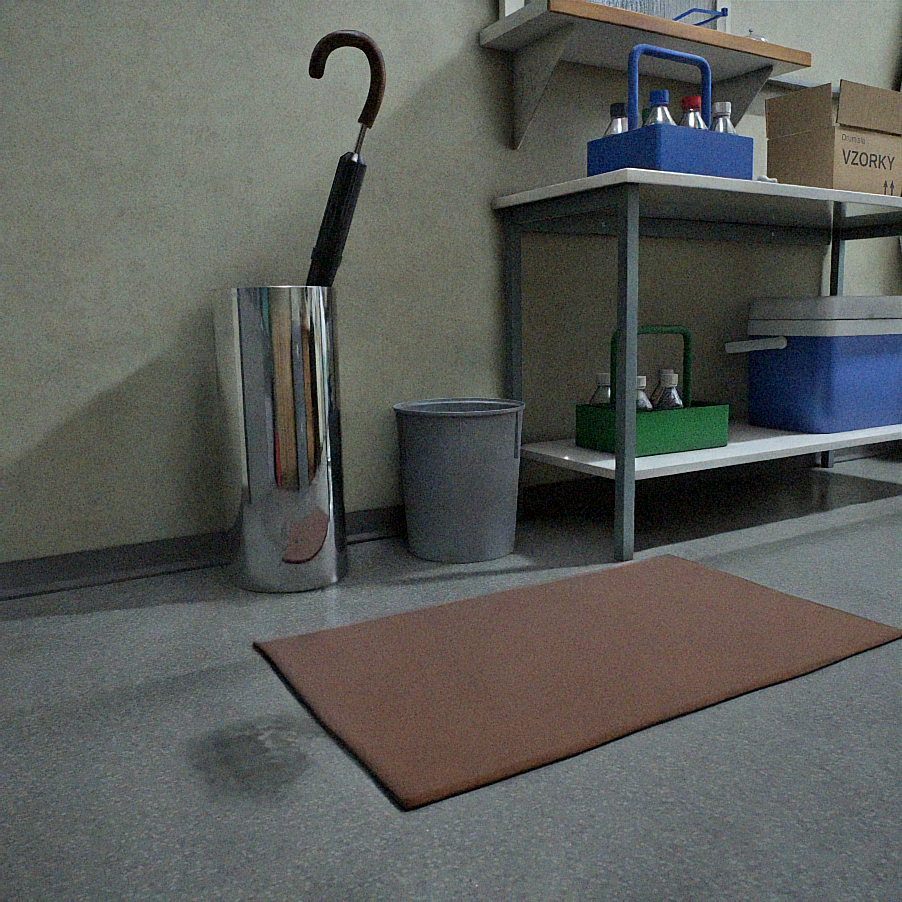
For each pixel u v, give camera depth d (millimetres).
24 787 775
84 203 1295
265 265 1454
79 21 1254
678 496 1954
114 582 1388
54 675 1026
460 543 1457
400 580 1378
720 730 862
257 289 1239
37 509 1323
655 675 985
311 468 1306
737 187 1445
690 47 1624
